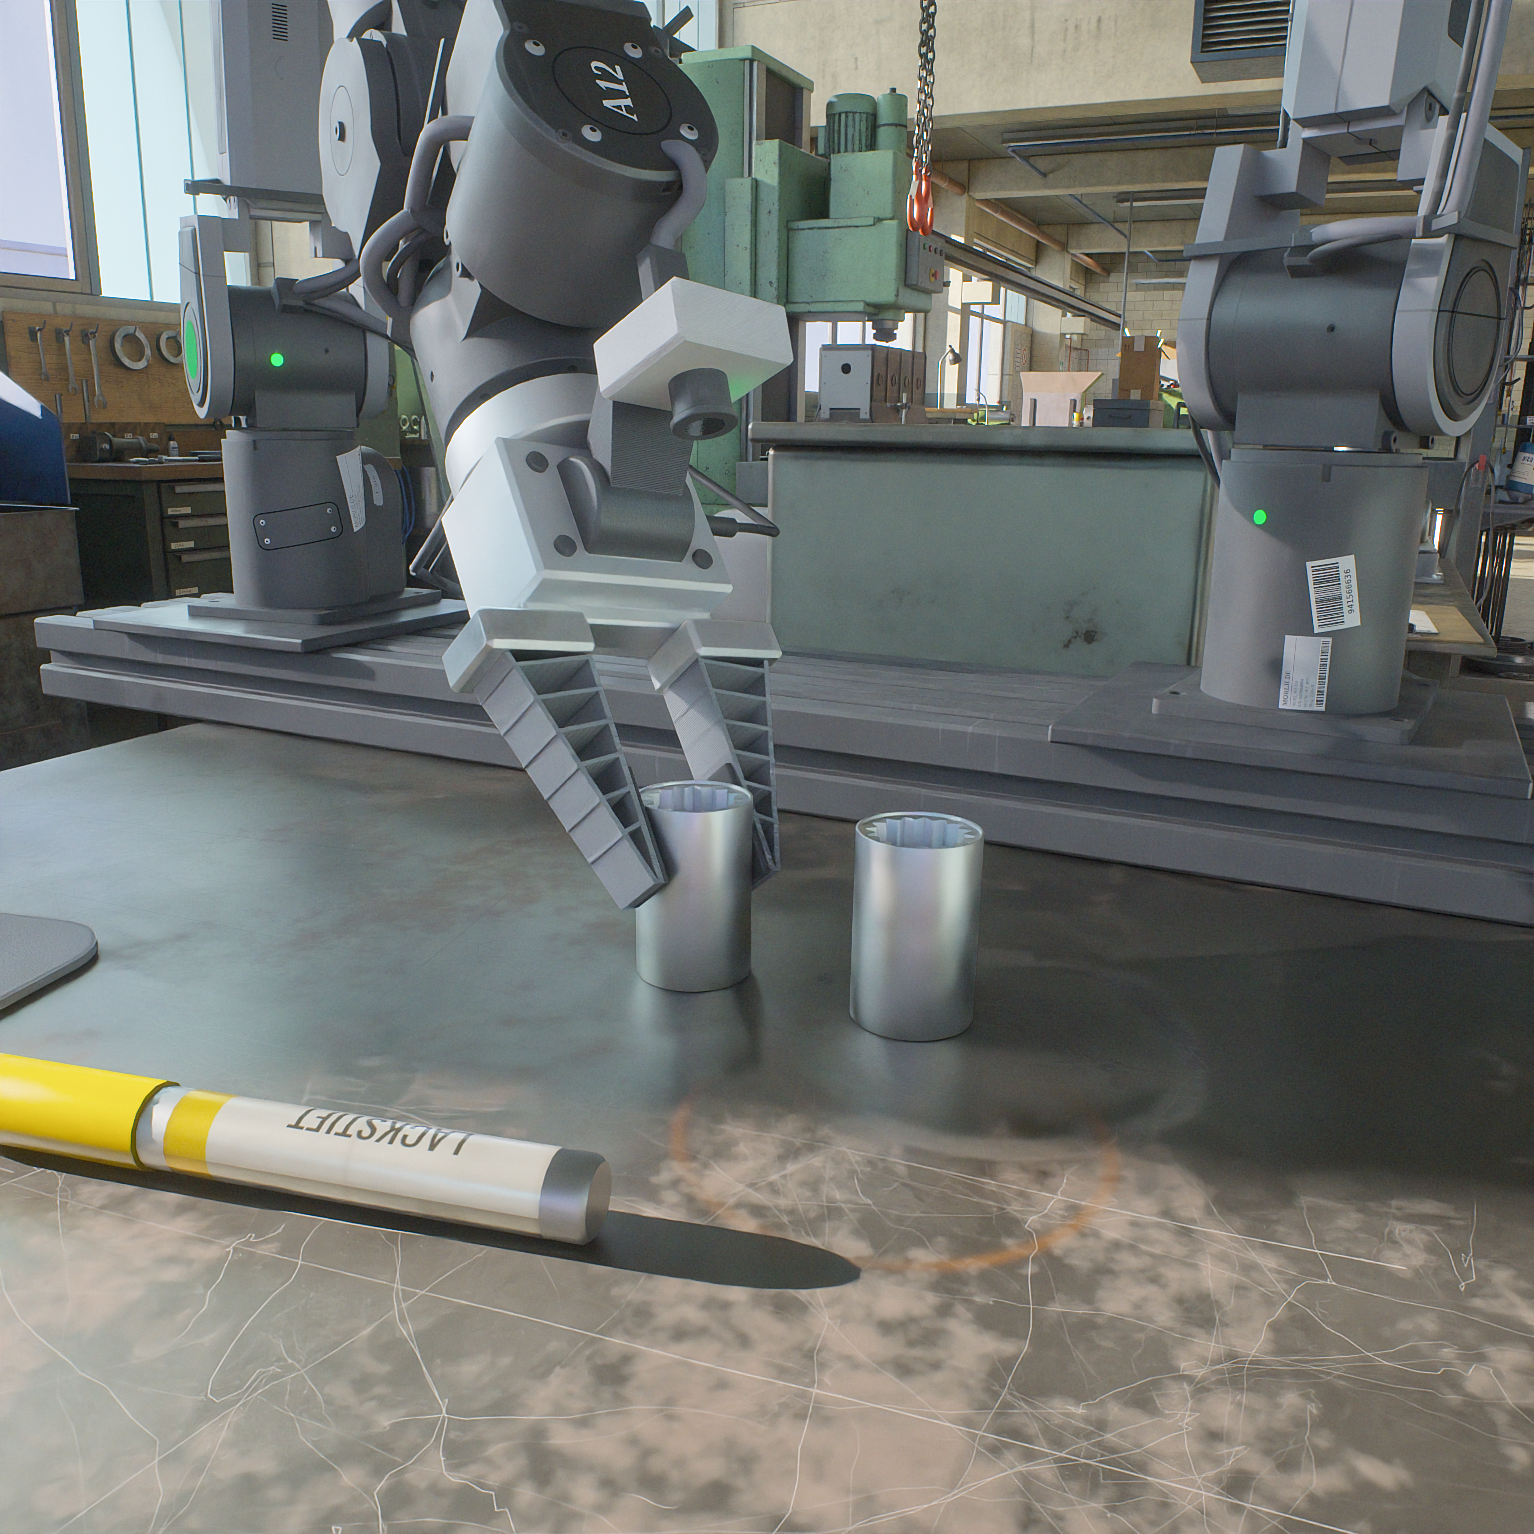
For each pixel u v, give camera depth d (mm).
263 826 454
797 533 720
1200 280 417
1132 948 358
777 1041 301
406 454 5943
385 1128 231
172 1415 184
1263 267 407
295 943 353
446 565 6013
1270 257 408
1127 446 628
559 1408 187
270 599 611
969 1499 172
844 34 7874
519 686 315
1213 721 424
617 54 328
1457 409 386
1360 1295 213
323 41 563
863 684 507
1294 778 394
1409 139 383
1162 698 434
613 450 330
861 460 695
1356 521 398
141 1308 206
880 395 5485
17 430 2960
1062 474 651
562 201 315
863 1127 265
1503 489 5030
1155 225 14742
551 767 317
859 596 713
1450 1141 261
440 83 351
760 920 375
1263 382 409
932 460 678
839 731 459
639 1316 207
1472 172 349
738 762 344
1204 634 658
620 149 310
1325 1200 240
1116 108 7462
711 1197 240
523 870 413
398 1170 225
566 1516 168
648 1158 252
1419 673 1470
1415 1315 208
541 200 316
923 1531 167
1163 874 418
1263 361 405
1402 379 377
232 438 602
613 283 340
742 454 5815
